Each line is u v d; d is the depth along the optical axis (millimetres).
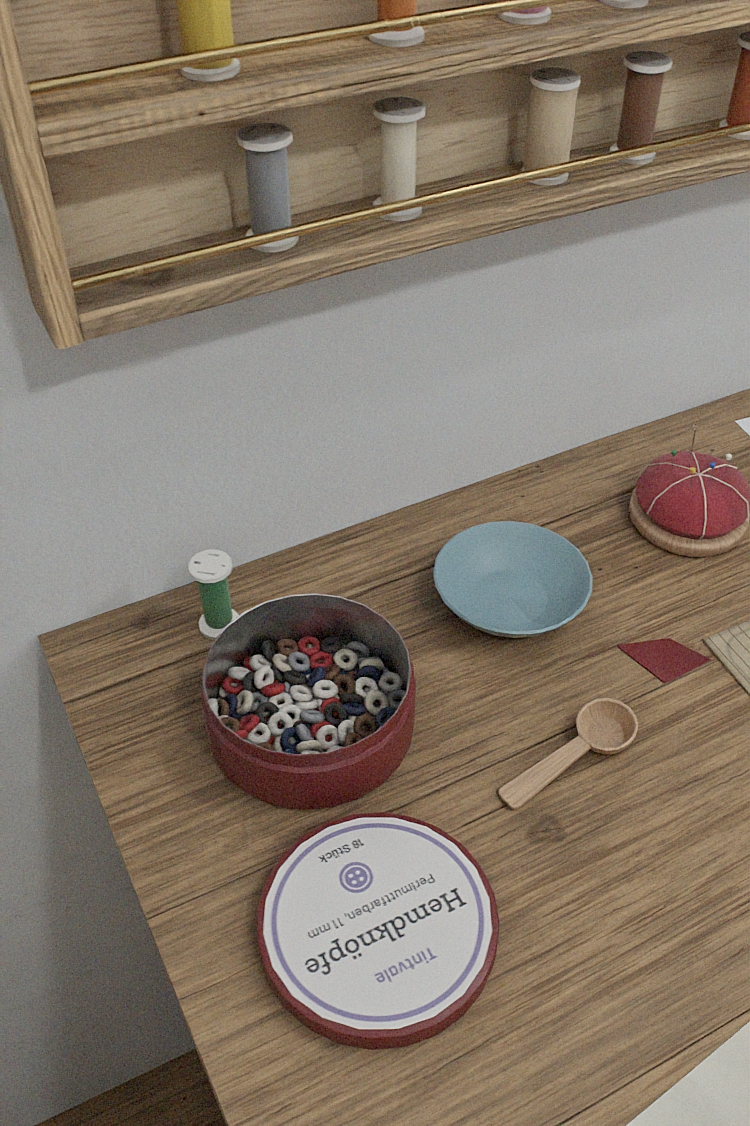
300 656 649
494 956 512
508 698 641
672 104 632
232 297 518
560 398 776
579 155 613
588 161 570
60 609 677
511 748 615
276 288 526
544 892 550
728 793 593
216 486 673
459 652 667
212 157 518
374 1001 494
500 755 612
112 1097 1174
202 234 543
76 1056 1089
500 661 662
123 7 453
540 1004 507
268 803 588
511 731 624
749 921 537
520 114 586
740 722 628
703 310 788
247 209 546
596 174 594
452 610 661
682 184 611
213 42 448
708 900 546
